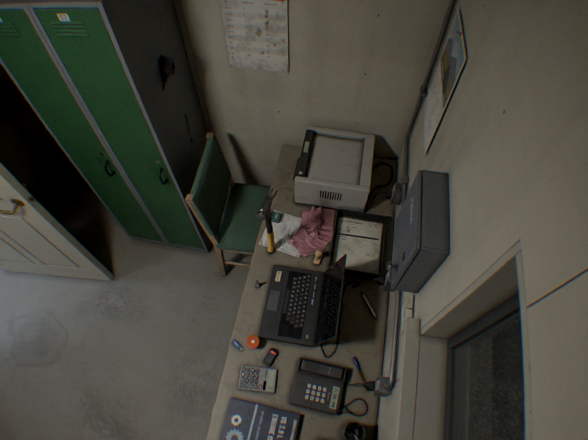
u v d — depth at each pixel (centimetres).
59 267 239.2
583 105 45.9
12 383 218.8
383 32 146.9
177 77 169.3
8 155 246.5
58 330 236.7
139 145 168.2
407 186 168.5
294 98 186.9
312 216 187.4
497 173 72.7
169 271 257.4
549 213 51.8
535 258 53.8
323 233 184.6
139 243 268.2
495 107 77.8
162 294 249.2
